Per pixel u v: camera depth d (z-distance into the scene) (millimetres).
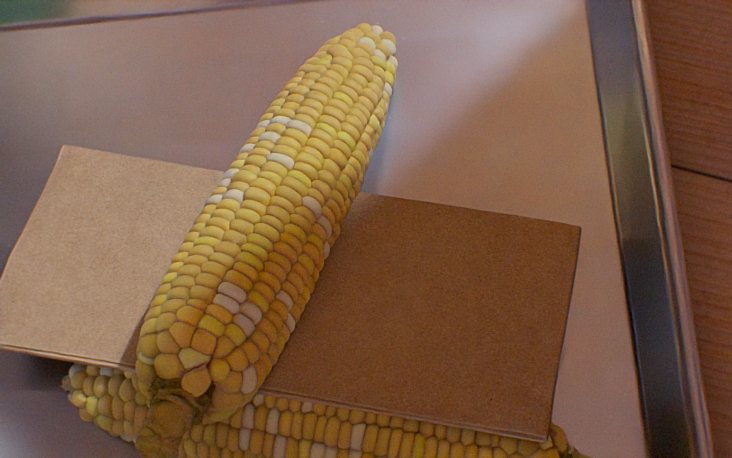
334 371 532
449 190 595
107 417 546
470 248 567
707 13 614
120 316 549
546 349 538
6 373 580
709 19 613
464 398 525
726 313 579
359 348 538
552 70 608
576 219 590
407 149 601
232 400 501
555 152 598
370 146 563
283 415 529
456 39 613
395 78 594
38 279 560
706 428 547
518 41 612
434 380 530
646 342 570
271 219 519
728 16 613
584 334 577
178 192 587
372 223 576
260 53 614
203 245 514
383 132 603
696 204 591
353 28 616
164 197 585
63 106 611
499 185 595
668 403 557
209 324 495
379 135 578
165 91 611
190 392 494
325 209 537
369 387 528
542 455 525
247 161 538
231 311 500
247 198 525
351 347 538
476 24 615
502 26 614
